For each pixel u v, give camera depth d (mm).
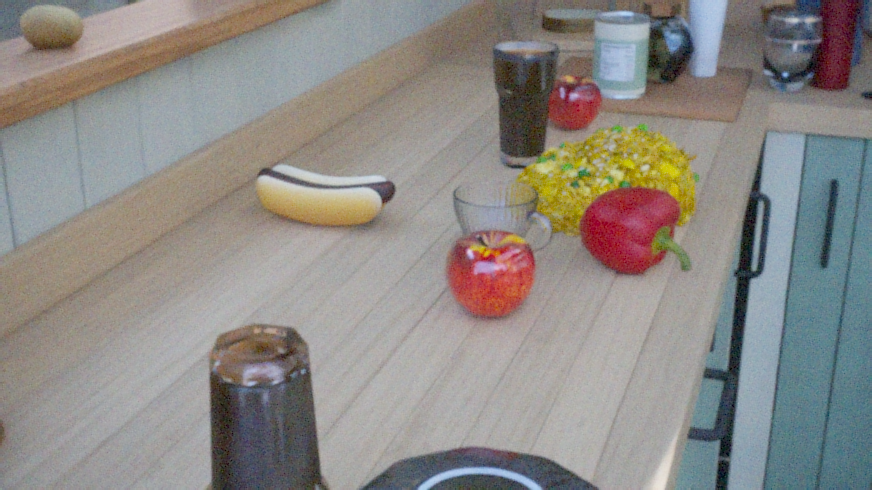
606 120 1566
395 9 1740
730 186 1302
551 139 1479
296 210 1165
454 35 1982
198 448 777
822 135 1671
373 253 1110
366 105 1630
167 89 1154
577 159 1215
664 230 1049
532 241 1140
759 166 2297
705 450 1512
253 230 1169
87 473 748
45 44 1007
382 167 1366
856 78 1803
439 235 1155
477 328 953
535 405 833
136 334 941
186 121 1197
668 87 1685
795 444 1850
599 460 768
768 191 1724
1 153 934
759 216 1741
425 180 1320
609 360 899
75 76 959
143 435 793
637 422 810
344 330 949
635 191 1056
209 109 1240
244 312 982
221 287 1032
